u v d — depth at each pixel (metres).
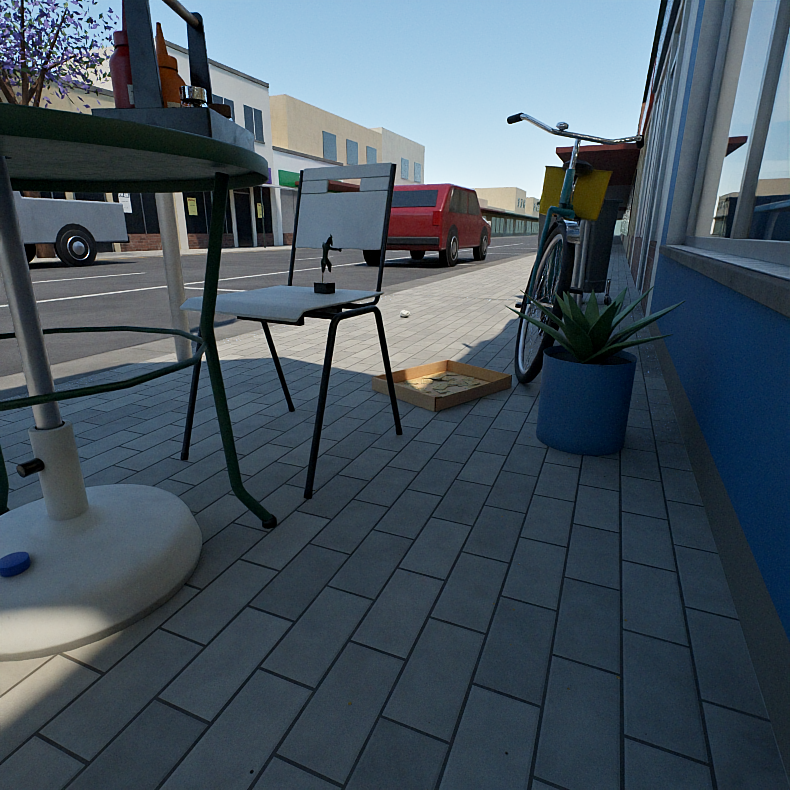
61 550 0.856
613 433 1.456
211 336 0.945
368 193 1.490
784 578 0.687
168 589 0.882
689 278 1.890
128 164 0.830
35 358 0.823
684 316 1.889
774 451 0.787
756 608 0.775
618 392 1.416
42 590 0.782
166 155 0.732
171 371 0.769
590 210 2.729
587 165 2.474
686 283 1.949
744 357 1.022
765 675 0.708
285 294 1.429
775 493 0.760
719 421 1.155
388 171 1.457
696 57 2.660
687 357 1.702
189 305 1.308
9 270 0.777
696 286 1.711
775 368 0.833
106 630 0.802
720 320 1.282
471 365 2.238
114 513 0.962
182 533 0.951
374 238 1.482
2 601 0.764
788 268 1.036
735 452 0.996
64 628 0.771
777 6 1.498
